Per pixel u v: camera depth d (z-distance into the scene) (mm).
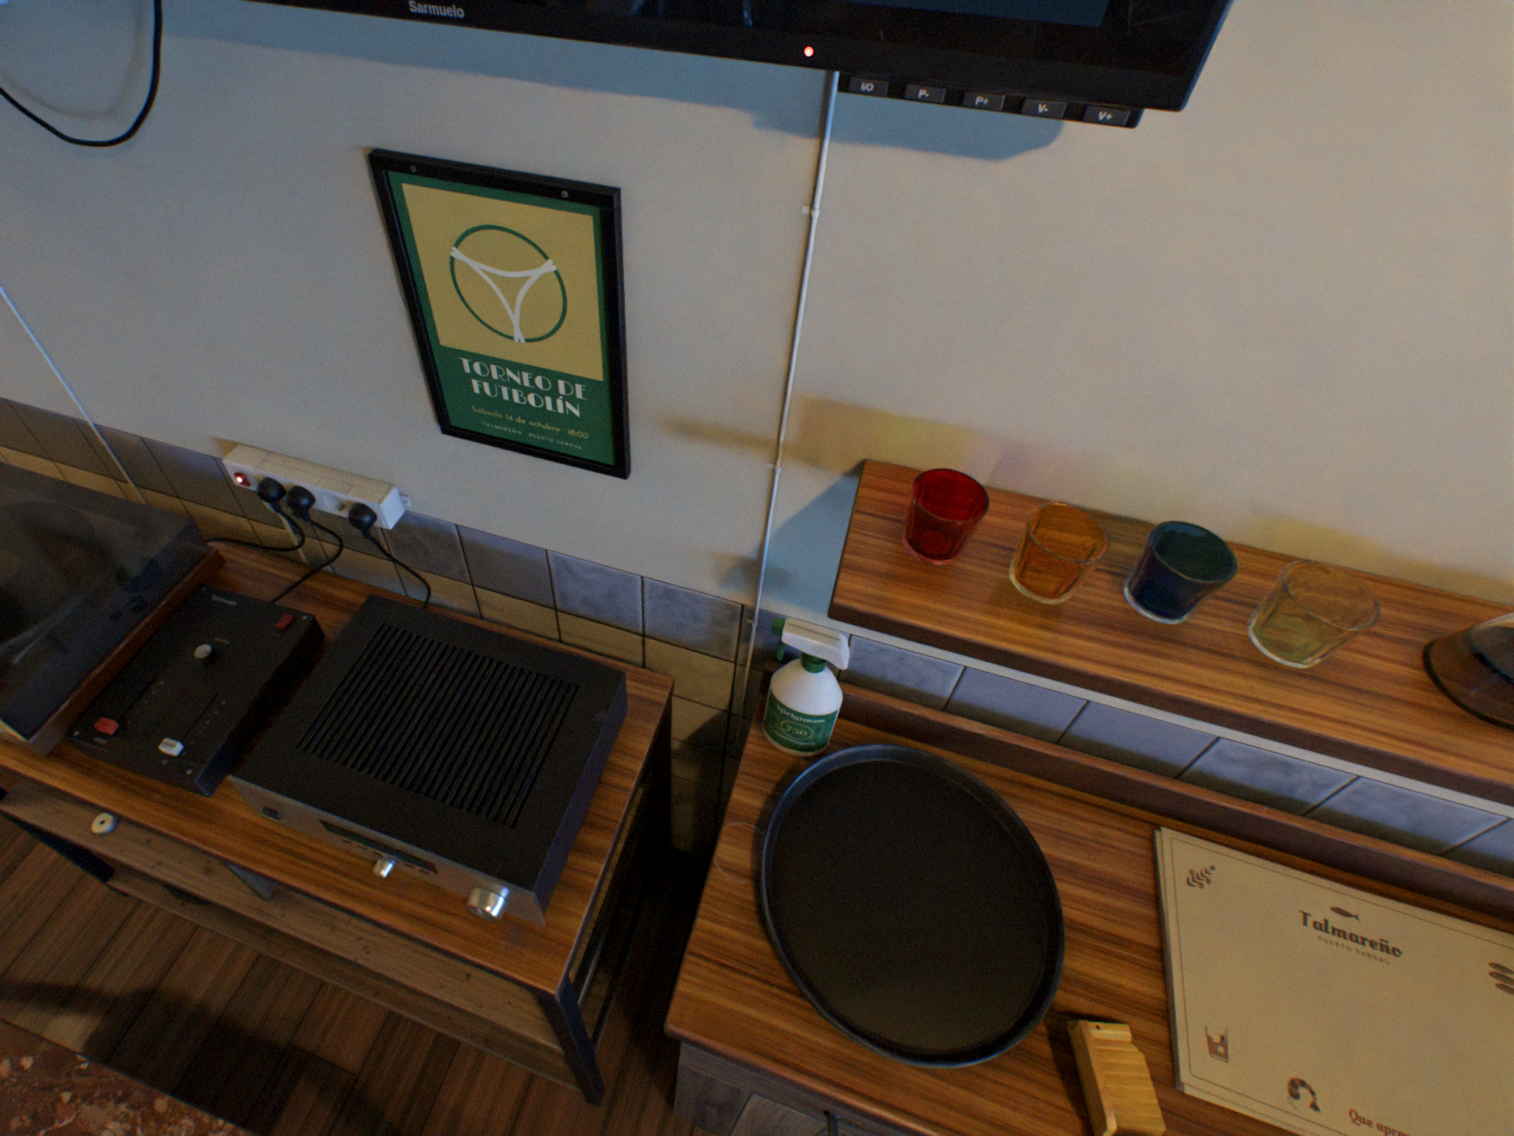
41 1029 1615
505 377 921
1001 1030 853
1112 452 736
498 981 1245
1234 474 710
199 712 1040
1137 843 1008
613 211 717
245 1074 1565
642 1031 1620
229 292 992
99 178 930
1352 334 599
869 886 954
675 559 1065
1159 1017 877
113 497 1508
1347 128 516
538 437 974
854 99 602
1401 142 512
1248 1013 866
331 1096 1542
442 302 873
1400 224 542
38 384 1308
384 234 845
